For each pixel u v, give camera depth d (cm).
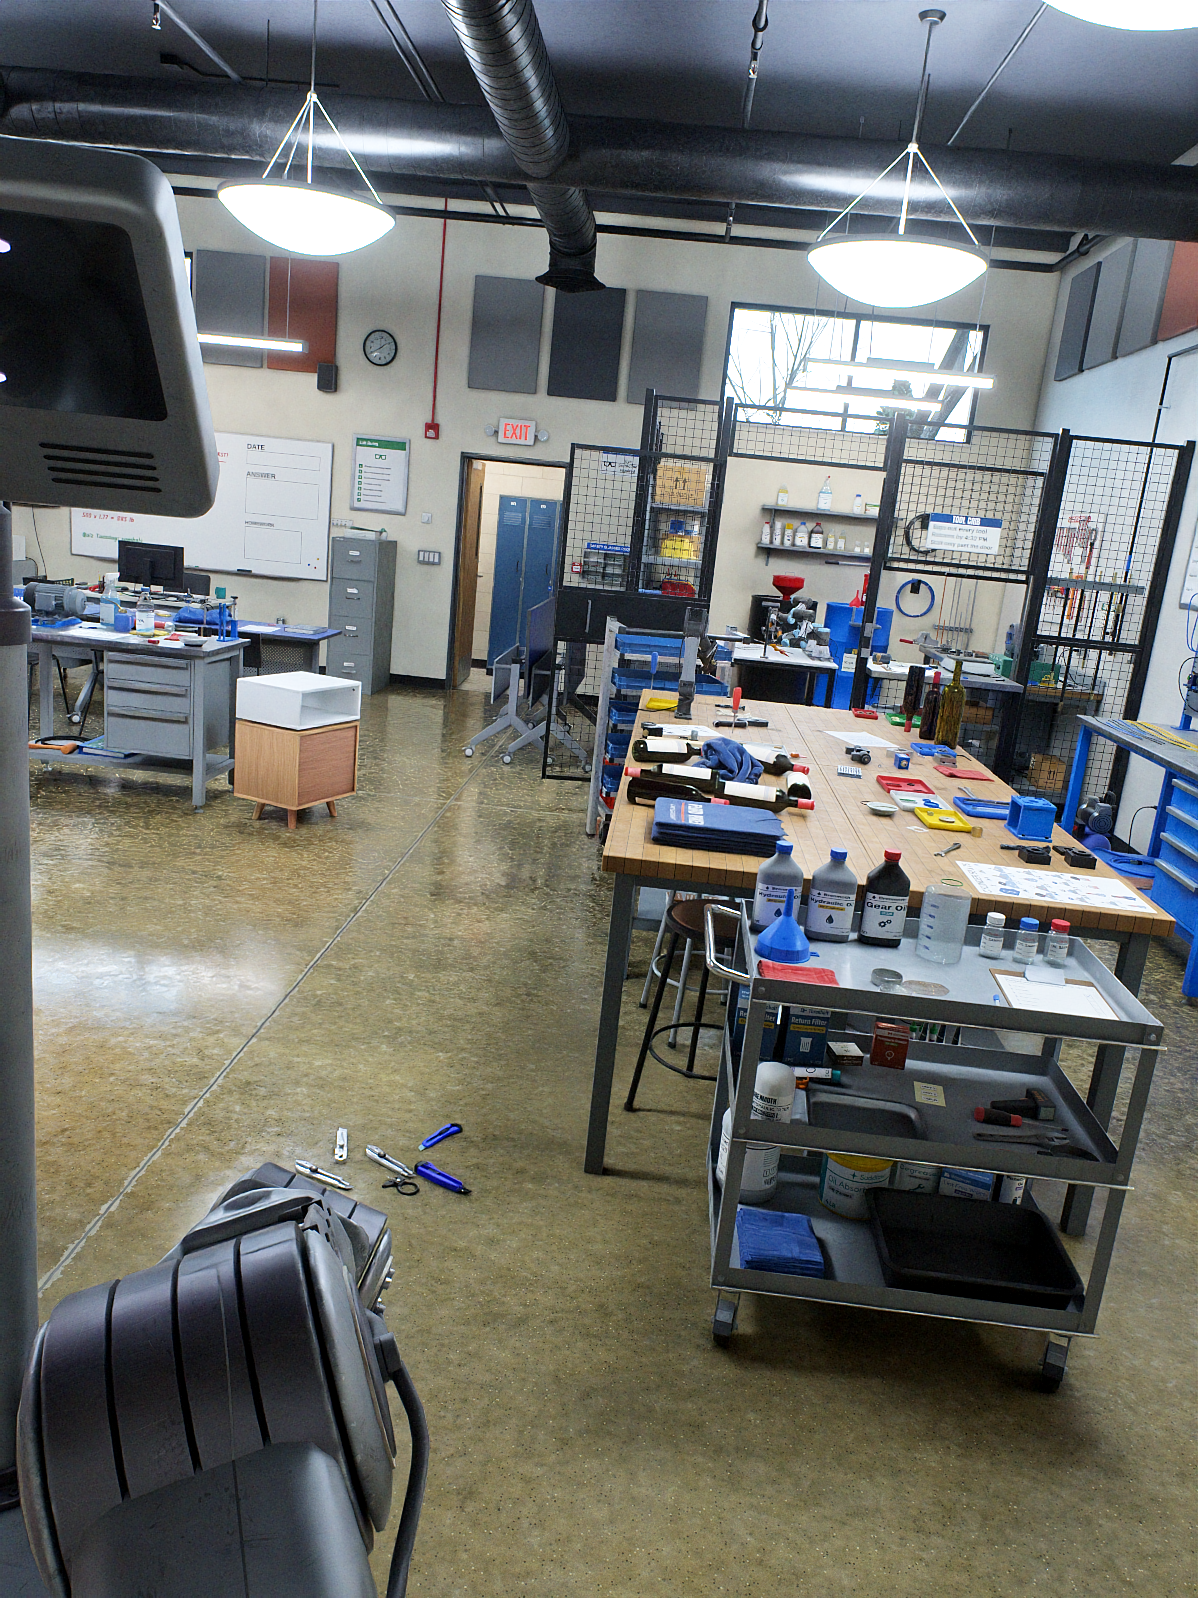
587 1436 222.5
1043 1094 265.6
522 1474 212.3
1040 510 688.0
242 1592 32.5
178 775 680.2
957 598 1032.5
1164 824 633.5
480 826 637.0
